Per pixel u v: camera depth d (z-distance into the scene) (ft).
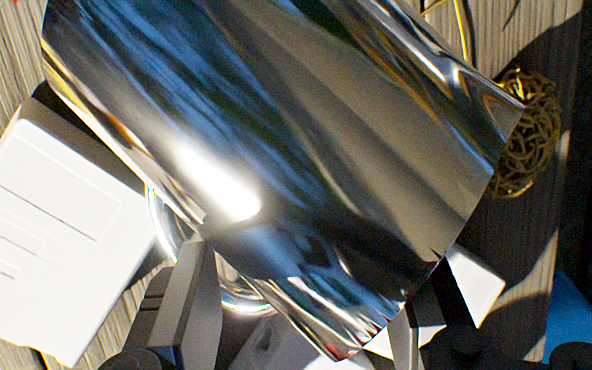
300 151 0.318
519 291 1.558
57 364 1.047
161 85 0.331
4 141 0.775
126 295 1.053
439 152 0.319
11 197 0.800
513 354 1.666
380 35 0.335
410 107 0.322
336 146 0.315
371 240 0.317
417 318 0.308
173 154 0.347
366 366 1.260
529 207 1.439
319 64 0.319
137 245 0.912
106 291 0.919
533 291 1.586
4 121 0.851
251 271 0.372
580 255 6.168
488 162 0.327
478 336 0.285
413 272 0.314
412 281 0.315
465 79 0.352
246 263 0.369
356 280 0.325
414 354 0.308
